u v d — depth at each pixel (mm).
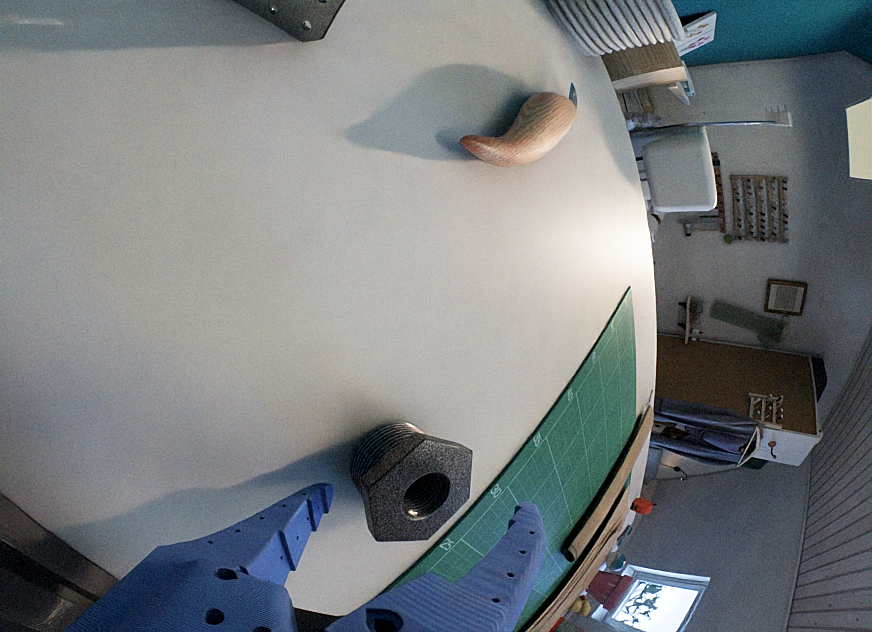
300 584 90
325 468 101
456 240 134
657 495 2701
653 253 1714
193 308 67
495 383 163
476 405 155
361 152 98
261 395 84
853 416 581
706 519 1741
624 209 286
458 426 148
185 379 65
